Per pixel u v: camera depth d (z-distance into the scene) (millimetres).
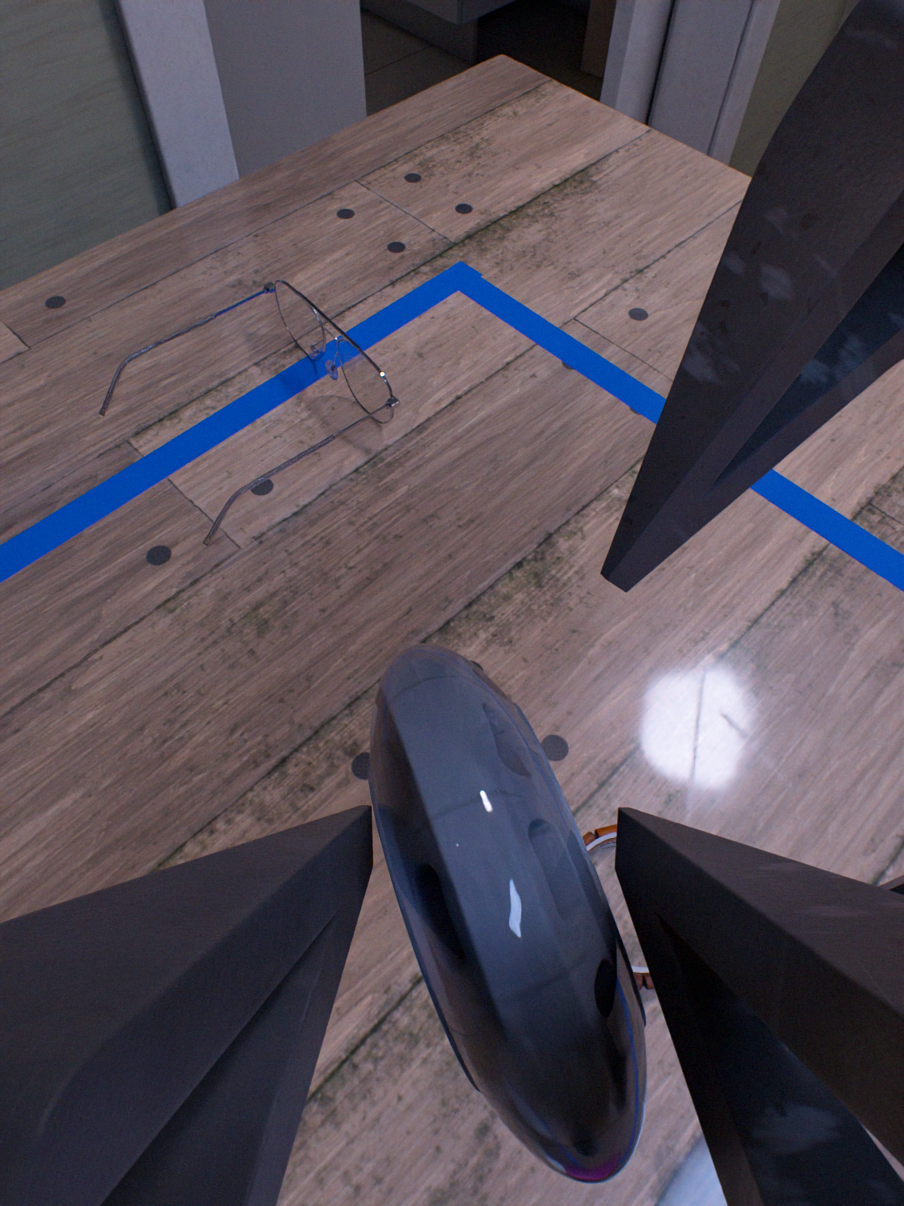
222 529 485
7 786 398
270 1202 78
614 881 380
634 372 565
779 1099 79
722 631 454
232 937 65
